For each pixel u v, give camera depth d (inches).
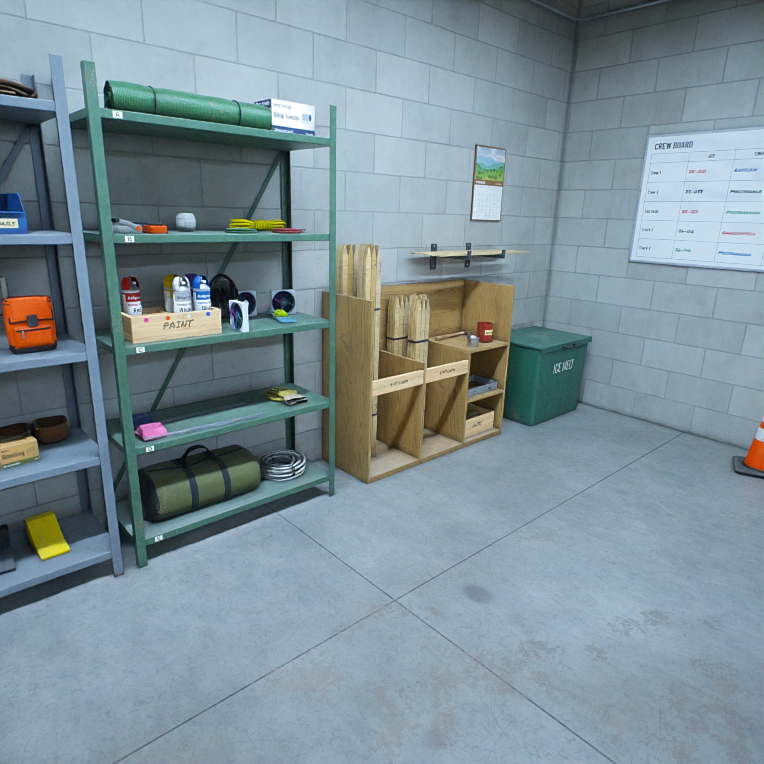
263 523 104.12
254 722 63.66
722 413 147.32
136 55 86.83
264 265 110.04
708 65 136.31
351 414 120.14
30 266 83.99
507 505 113.12
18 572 80.91
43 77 79.71
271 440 120.98
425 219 136.25
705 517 110.67
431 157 132.84
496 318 144.33
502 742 62.09
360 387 116.20
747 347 140.43
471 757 60.27
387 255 130.79
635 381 163.16
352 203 120.67
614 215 159.43
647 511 112.33
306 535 100.66
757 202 133.22
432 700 67.20
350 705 66.20
